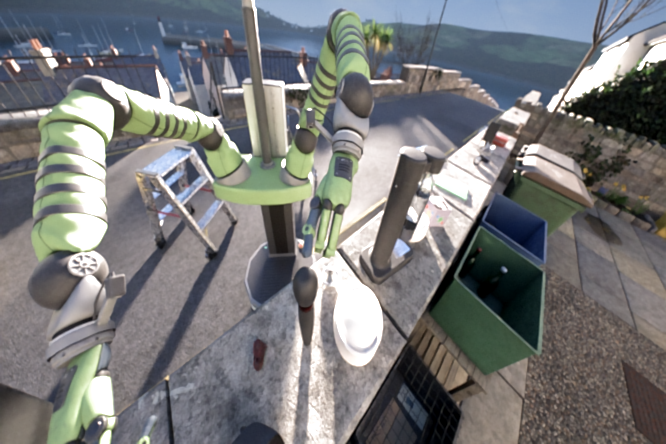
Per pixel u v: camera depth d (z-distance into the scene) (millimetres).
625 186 3346
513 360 775
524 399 1280
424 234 894
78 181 283
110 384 227
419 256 842
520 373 1390
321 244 290
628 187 3396
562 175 1514
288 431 424
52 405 857
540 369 1424
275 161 1047
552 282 2054
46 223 243
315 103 705
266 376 490
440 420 1088
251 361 509
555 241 2571
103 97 374
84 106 332
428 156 555
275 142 1032
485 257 1213
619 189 3493
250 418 431
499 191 3385
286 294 653
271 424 428
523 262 1049
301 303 373
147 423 247
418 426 1133
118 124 411
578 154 3790
